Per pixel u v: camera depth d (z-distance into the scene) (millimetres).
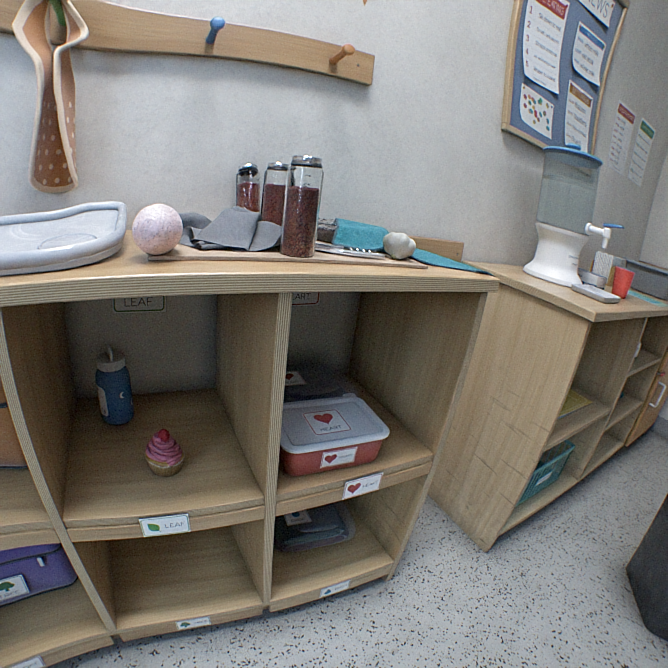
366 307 891
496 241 1076
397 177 856
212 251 464
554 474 1173
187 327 763
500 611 751
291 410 680
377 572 813
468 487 1034
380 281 474
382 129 792
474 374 1015
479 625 717
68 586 585
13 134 478
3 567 497
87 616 546
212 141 657
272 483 545
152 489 525
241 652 625
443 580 864
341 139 764
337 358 958
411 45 727
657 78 1194
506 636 683
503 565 902
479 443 999
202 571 729
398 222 904
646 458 1392
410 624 732
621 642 666
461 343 630
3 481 442
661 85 1226
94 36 463
